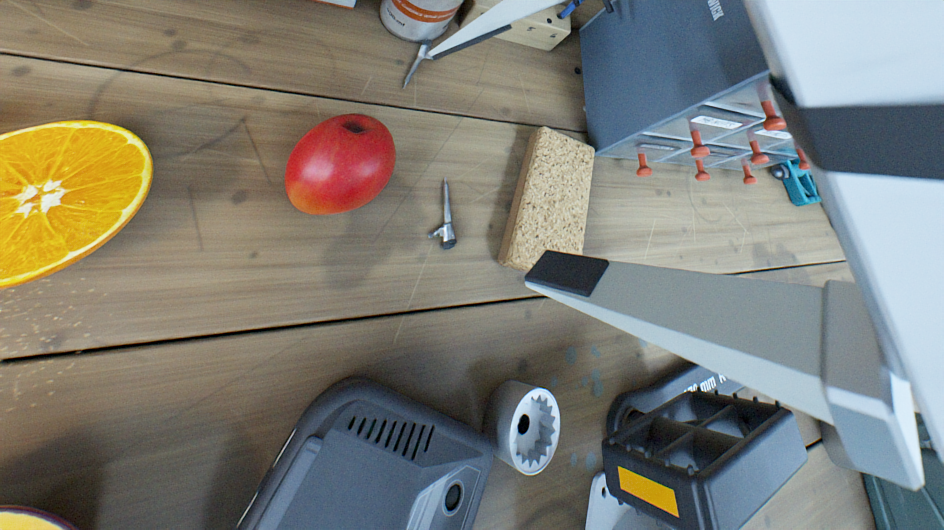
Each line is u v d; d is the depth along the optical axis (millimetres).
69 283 181
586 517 240
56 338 172
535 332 279
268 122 257
